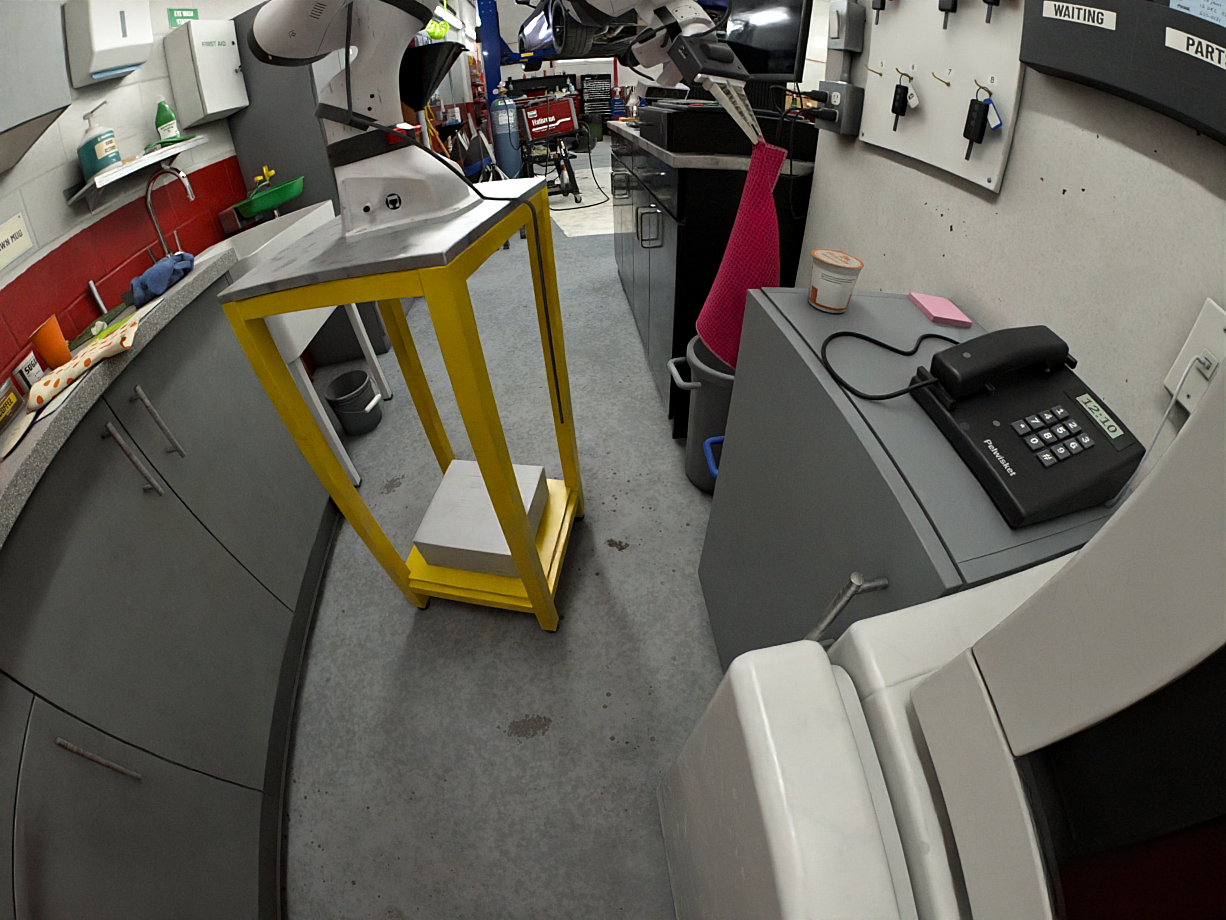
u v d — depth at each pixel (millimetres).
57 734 234
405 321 903
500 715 949
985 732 111
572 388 1747
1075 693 76
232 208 1129
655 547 1251
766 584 632
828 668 192
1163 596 52
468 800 814
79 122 342
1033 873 71
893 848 139
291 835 700
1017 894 73
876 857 131
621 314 2153
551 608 1011
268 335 535
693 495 1371
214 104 800
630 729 927
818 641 473
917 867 127
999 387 348
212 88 754
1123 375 302
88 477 389
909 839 137
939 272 591
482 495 1060
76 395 340
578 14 409
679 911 543
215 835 467
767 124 848
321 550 1217
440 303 450
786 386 497
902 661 185
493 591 1002
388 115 419
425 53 1693
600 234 3065
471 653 1051
